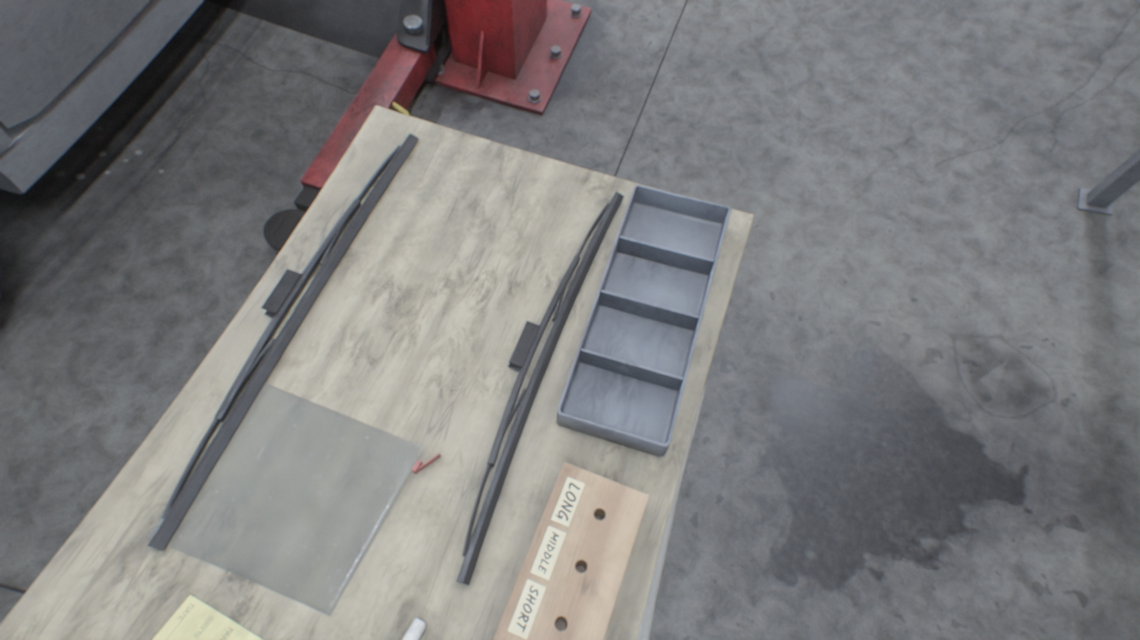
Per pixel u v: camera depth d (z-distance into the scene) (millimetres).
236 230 1906
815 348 1772
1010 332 1801
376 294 819
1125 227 1946
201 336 1759
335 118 2098
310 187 1834
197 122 2072
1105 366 1763
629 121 2120
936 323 1810
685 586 1503
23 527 1553
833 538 1557
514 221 872
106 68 1785
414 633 641
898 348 1776
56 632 658
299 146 2046
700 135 2097
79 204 1929
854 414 1692
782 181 2019
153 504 706
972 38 2267
